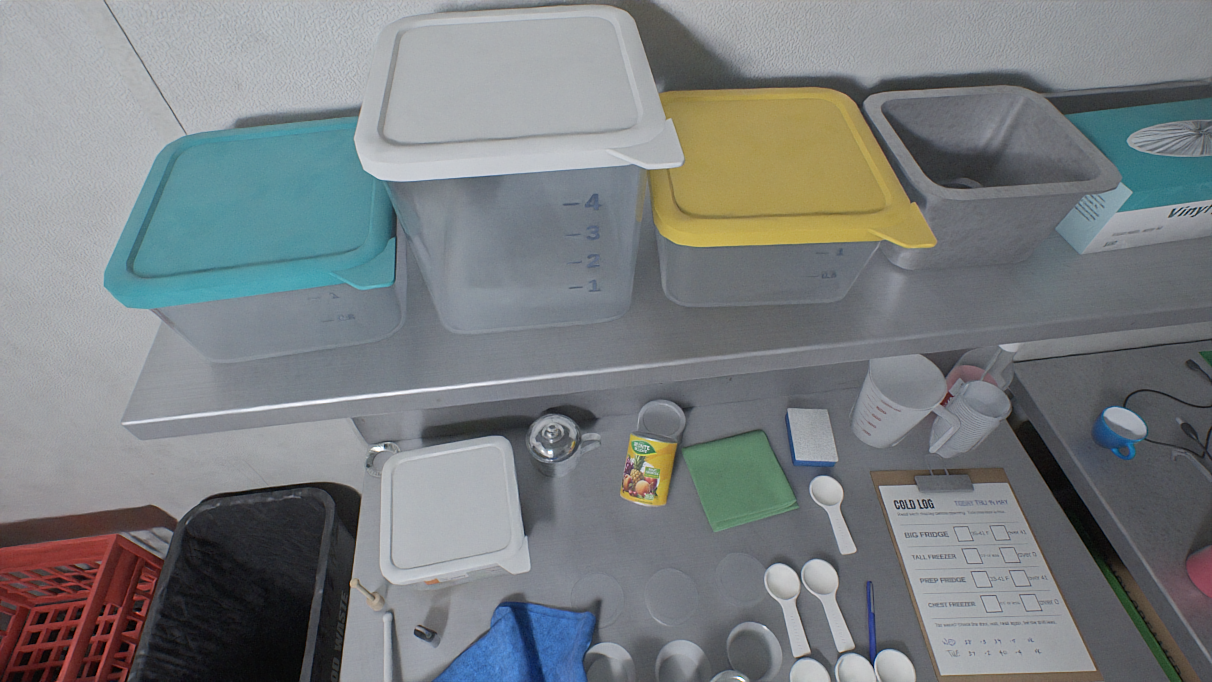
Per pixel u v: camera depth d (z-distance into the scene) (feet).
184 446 3.416
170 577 3.504
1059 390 3.705
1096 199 1.831
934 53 2.119
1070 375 3.773
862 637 2.857
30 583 3.829
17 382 2.828
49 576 3.775
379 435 3.442
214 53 1.815
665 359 1.672
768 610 2.934
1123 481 3.335
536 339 1.718
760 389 3.587
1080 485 3.400
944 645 2.818
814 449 3.358
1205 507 3.240
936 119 1.945
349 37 1.829
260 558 4.325
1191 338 3.936
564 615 2.904
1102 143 1.867
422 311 1.786
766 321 1.754
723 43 1.993
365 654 2.825
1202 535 3.147
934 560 3.060
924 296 1.811
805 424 3.456
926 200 1.664
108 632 4.655
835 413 3.614
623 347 1.699
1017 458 3.425
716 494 3.268
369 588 3.008
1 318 2.513
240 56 1.831
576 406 3.471
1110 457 3.425
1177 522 3.191
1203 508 3.237
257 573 4.364
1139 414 3.597
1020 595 2.953
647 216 2.042
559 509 3.255
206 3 1.709
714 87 2.112
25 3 1.653
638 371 1.673
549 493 3.312
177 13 1.719
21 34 1.710
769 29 1.976
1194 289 1.821
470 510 2.902
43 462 3.361
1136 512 3.226
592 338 1.719
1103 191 1.600
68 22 1.702
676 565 3.069
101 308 2.540
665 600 2.965
